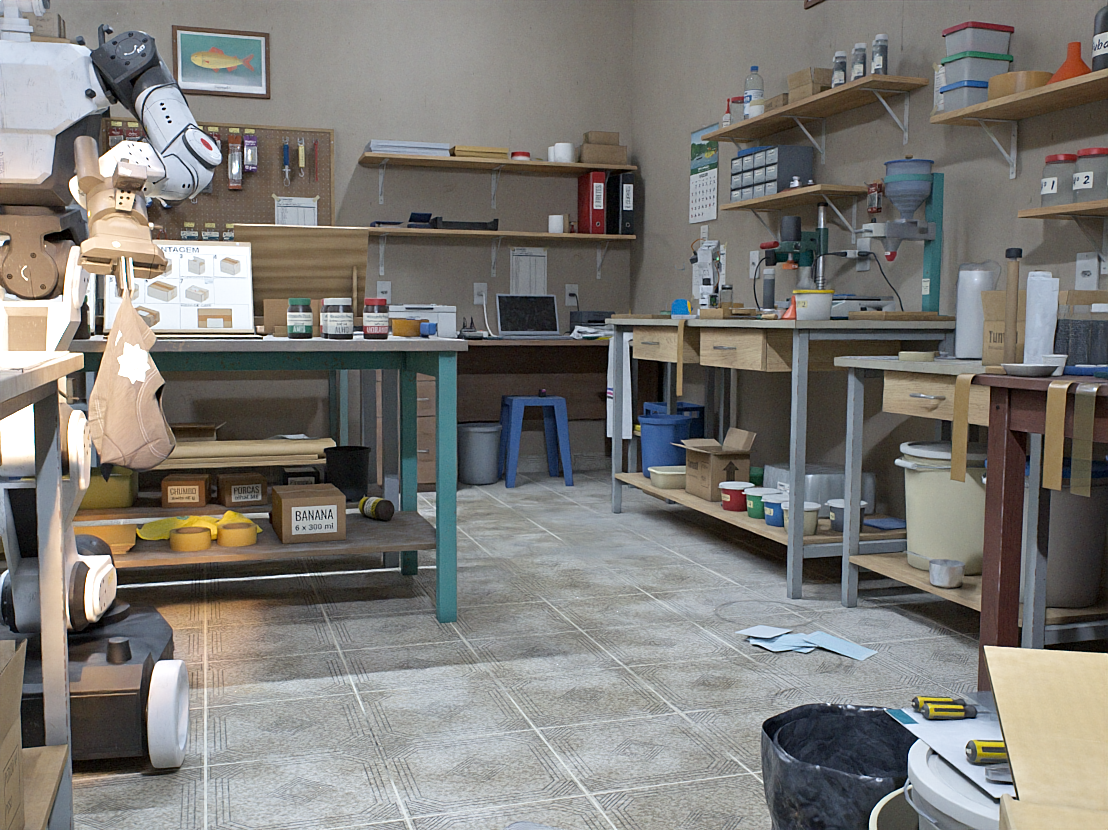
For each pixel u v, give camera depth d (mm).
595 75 6060
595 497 5285
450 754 2169
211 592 3427
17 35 2042
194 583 3540
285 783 2030
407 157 5531
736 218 4967
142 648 2285
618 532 4426
